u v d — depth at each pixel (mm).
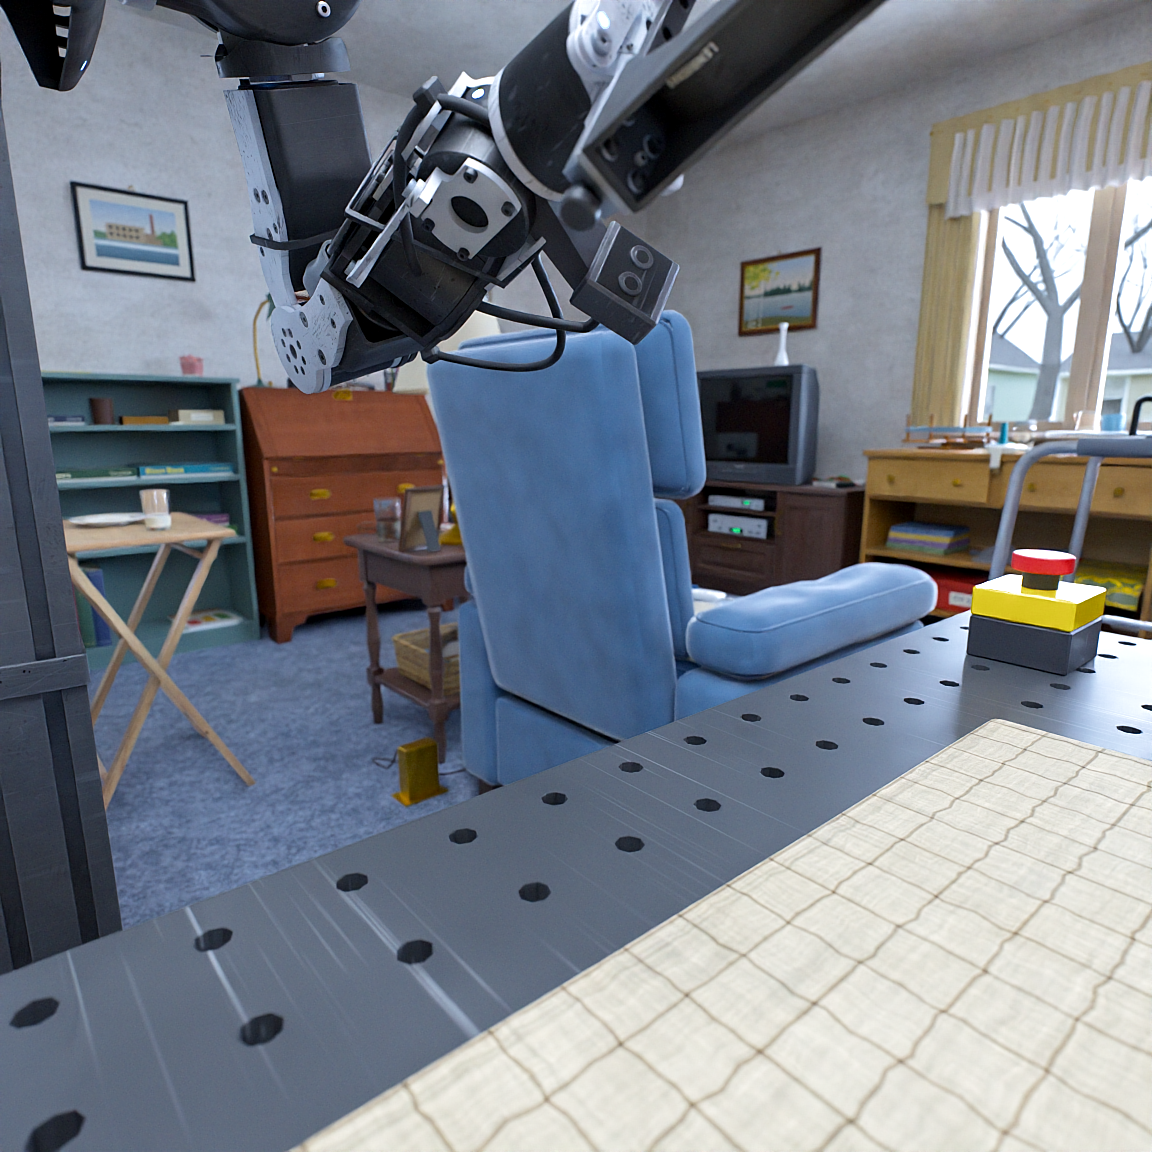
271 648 3052
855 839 318
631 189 233
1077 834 322
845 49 3098
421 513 1913
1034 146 3016
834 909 273
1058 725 439
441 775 1955
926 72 3305
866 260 3684
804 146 3843
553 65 271
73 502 2909
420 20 2866
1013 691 494
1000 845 314
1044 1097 197
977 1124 190
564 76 269
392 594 3429
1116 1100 196
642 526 1160
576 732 1491
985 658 561
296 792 1868
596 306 372
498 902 279
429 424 3500
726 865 302
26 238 2708
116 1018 225
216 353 3182
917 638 614
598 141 220
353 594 3302
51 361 2812
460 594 1968
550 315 4312
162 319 3030
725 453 3847
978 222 3280
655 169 238
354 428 3249
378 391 3420
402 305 438
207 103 3017
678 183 254
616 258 367
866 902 277
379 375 3681
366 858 307
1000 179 3113
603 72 260
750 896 280
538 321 426
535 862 304
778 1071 205
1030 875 293
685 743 415
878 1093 198
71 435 2871
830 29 201
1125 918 268
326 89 425
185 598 1769
